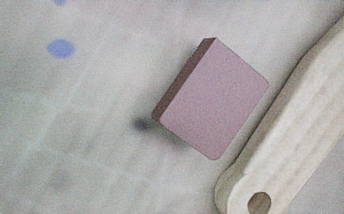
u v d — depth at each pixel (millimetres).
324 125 145
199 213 150
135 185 142
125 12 133
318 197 164
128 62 136
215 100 128
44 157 132
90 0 130
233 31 145
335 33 146
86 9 130
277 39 150
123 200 141
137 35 135
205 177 149
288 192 145
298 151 144
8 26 124
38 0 126
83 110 134
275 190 143
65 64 130
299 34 152
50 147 132
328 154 162
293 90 143
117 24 133
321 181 163
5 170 129
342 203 167
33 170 132
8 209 131
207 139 129
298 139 143
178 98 125
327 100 144
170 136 143
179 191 147
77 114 133
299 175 145
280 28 150
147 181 143
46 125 131
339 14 156
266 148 141
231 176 144
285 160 143
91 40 132
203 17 141
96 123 135
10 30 125
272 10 148
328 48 143
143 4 135
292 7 150
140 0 134
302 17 152
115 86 136
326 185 164
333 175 164
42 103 130
